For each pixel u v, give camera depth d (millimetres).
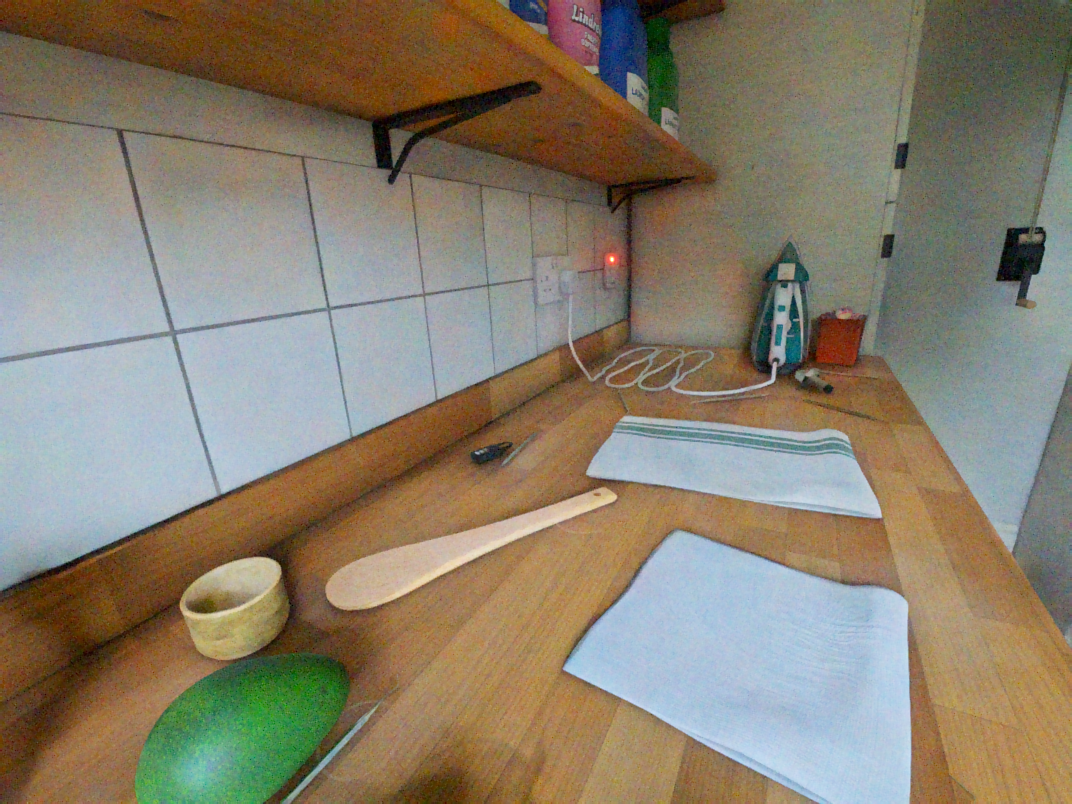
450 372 680
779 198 1083
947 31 1386
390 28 308
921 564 382
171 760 200
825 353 1023
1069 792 215
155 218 348
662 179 1073
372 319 544
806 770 229
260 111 413
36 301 295
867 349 1086
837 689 273
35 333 297
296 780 244
